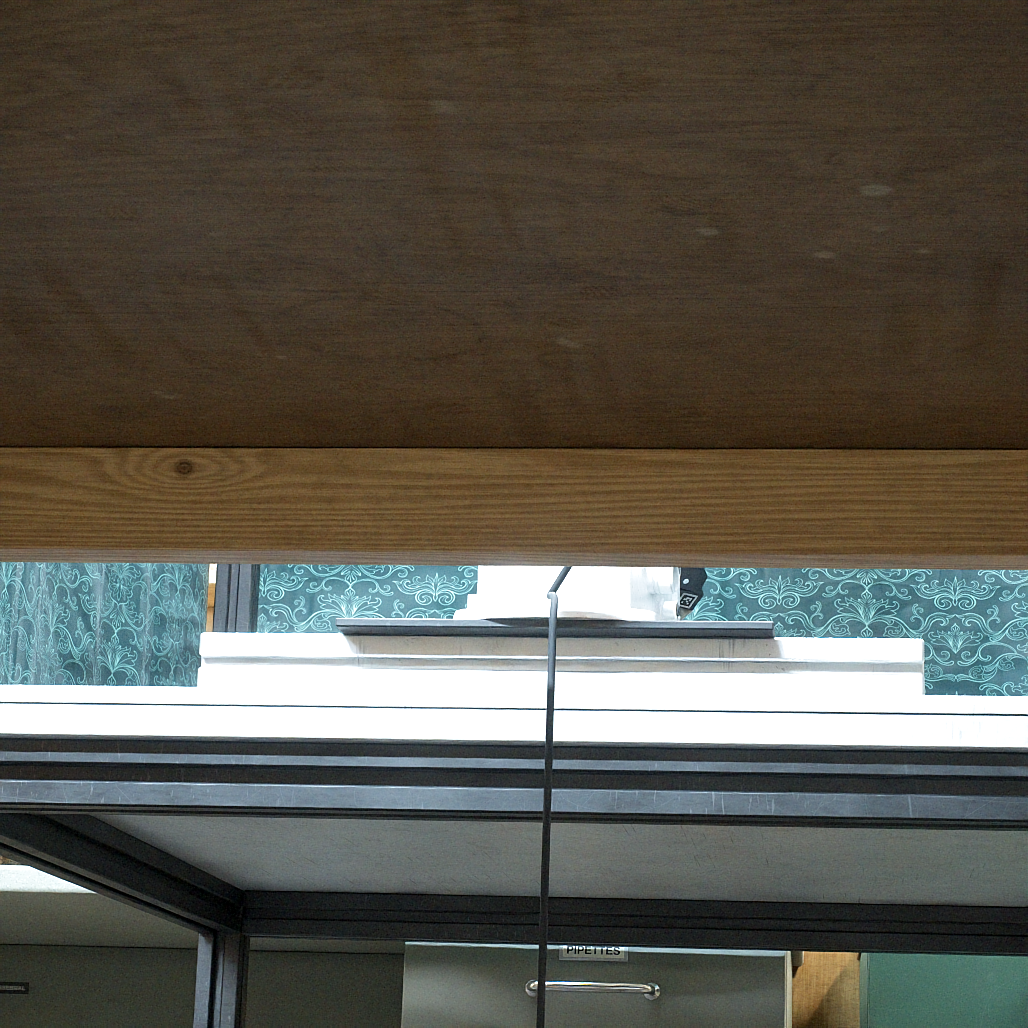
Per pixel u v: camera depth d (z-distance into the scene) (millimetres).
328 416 1468
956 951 2584
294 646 1752
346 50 986
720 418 1445
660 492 1499
